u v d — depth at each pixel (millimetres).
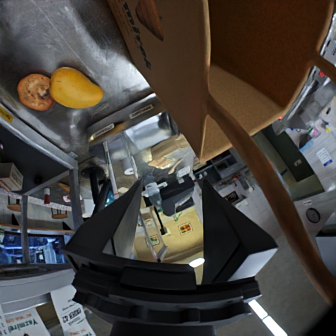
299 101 750
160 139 380
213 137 148
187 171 942
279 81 115
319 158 896
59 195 609
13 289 68
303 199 1259
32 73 182
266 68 125
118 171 600
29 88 189
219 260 60
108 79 261
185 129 137
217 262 62
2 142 213
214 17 150
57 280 139
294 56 75
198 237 4377
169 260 4216
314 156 981
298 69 79
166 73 104
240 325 478
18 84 172
